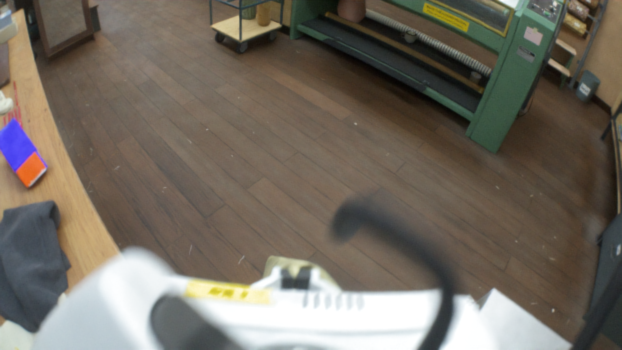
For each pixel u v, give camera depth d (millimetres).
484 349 117
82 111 1916
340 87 2309
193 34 2730
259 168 1731
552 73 3169
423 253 54
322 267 1381
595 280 1329
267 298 160
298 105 2123
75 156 1637
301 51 2620
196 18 2983
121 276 50
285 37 2775
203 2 3304
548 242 1528
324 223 1539
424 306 160
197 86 2182
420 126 2103
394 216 52
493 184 1808
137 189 1546
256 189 1636
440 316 64
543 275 1378
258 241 1438
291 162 1782
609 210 1727
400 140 1988
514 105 1723
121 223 1396
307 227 1515
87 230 411
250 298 158
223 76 2285
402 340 134
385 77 2470
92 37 2650
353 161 1830
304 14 2643
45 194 438
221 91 2160
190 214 1491
